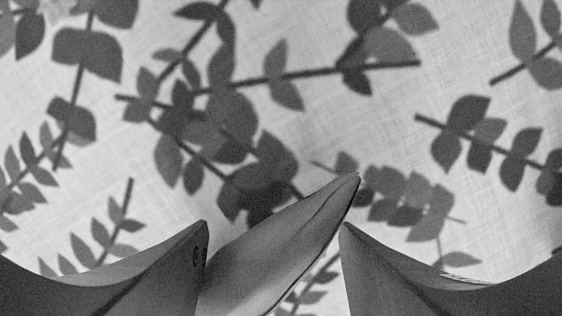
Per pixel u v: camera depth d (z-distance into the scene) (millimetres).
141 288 76
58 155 147
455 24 125
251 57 132
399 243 155
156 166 147
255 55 132
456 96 134
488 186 145
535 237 152
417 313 69
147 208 153
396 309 81
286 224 129
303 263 129
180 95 137
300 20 127
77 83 137
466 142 139
